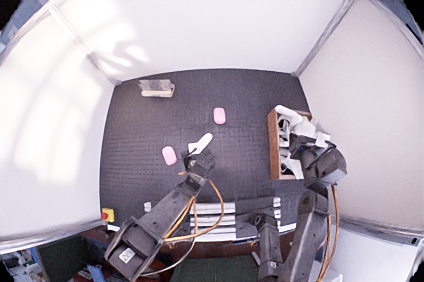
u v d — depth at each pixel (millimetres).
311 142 340
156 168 645
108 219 527
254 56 673
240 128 689
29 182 188
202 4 366
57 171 341
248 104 721
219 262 1074
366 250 417
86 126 543
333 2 218
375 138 281
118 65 628
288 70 758
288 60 668
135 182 628
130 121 704
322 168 259
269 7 358
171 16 408
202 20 448
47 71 238
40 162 254
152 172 640
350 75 356
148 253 176
